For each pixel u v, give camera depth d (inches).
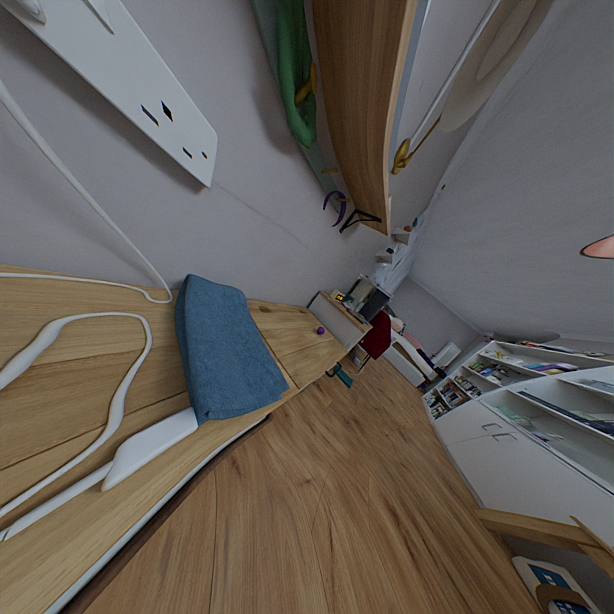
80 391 4.89
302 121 8.46
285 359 14.98
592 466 37.96
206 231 10.65
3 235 6.86
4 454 4.02
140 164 6.98
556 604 27.44
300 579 12.57
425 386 113.28
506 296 57.88
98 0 5.20
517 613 24.52
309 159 11.32
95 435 4.44
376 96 7.96
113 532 3.82
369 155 10.62
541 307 53.77
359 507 18.30
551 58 24.33
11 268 6.90
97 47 5.39
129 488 4.13
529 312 58.48
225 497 12.50
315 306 35.00
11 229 6.83
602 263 37.42
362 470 23.05
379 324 56.98
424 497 26.66
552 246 37.67
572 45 23.56
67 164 6.44
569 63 24.14
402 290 144.95
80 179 6.66
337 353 24.59
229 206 10.55
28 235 7.00
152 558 10.20
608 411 41.77
